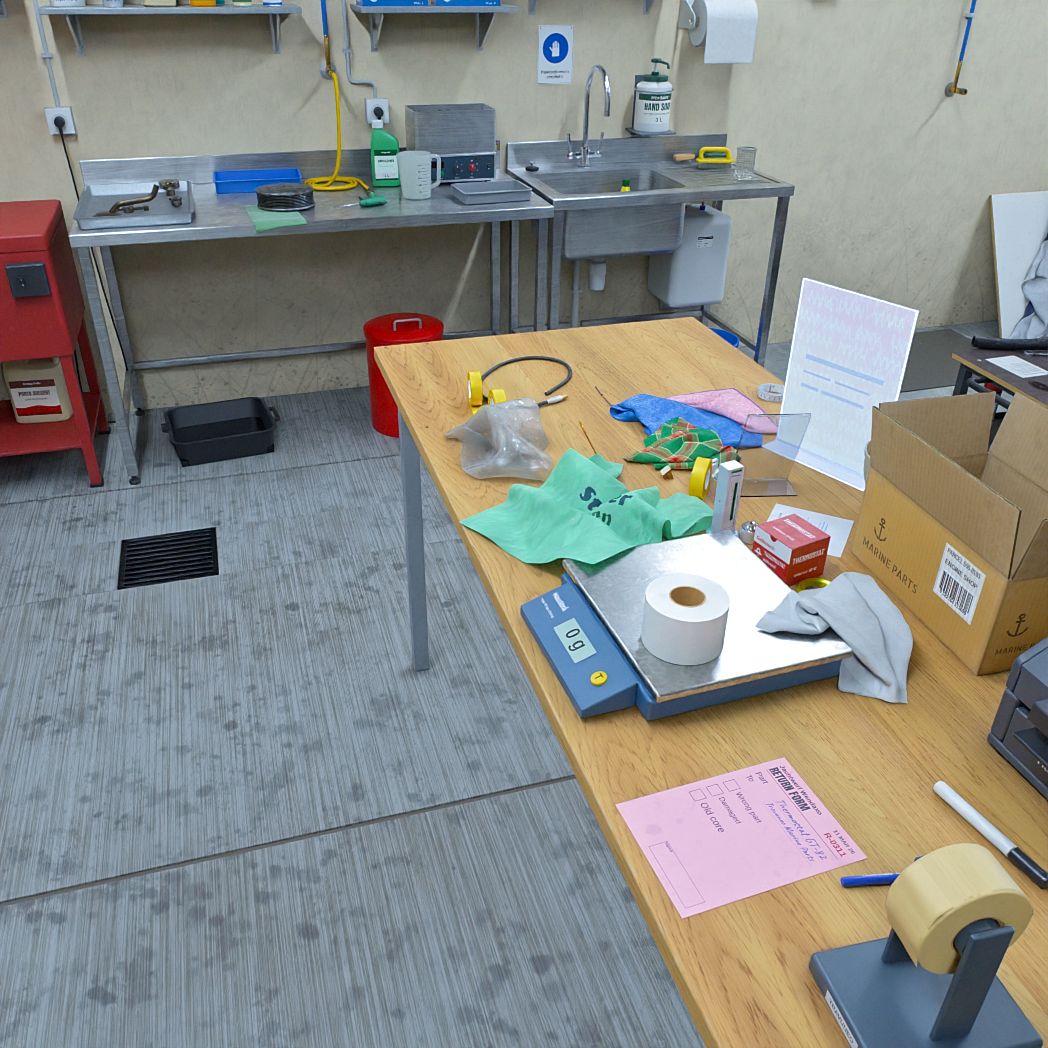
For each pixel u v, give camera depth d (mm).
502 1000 1780
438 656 2641
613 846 989
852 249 4641
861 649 1166
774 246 3848
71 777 2243
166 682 2536
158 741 2348
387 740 2359
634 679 1122
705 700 1126
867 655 1163
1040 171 4734
